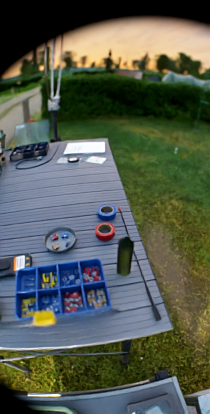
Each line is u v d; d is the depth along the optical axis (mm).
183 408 348
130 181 2147
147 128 3753
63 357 843
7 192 659
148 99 3803
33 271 427
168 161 2660
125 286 460
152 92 3704
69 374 805
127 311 415
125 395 364
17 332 329
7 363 578
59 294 385
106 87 3283
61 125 3530
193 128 4255
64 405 317
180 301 1221
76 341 348
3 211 582
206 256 1480
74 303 405
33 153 871
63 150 962
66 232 547
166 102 3945
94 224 593
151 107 3927
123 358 778
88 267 476
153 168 2404
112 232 553
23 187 691
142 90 3598
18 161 849
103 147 1001
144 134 3433
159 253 1487
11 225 543
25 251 484
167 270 1385
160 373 410
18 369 675
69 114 3500
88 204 657
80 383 781
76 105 3462
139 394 370
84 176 784
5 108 5760
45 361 825
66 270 459
